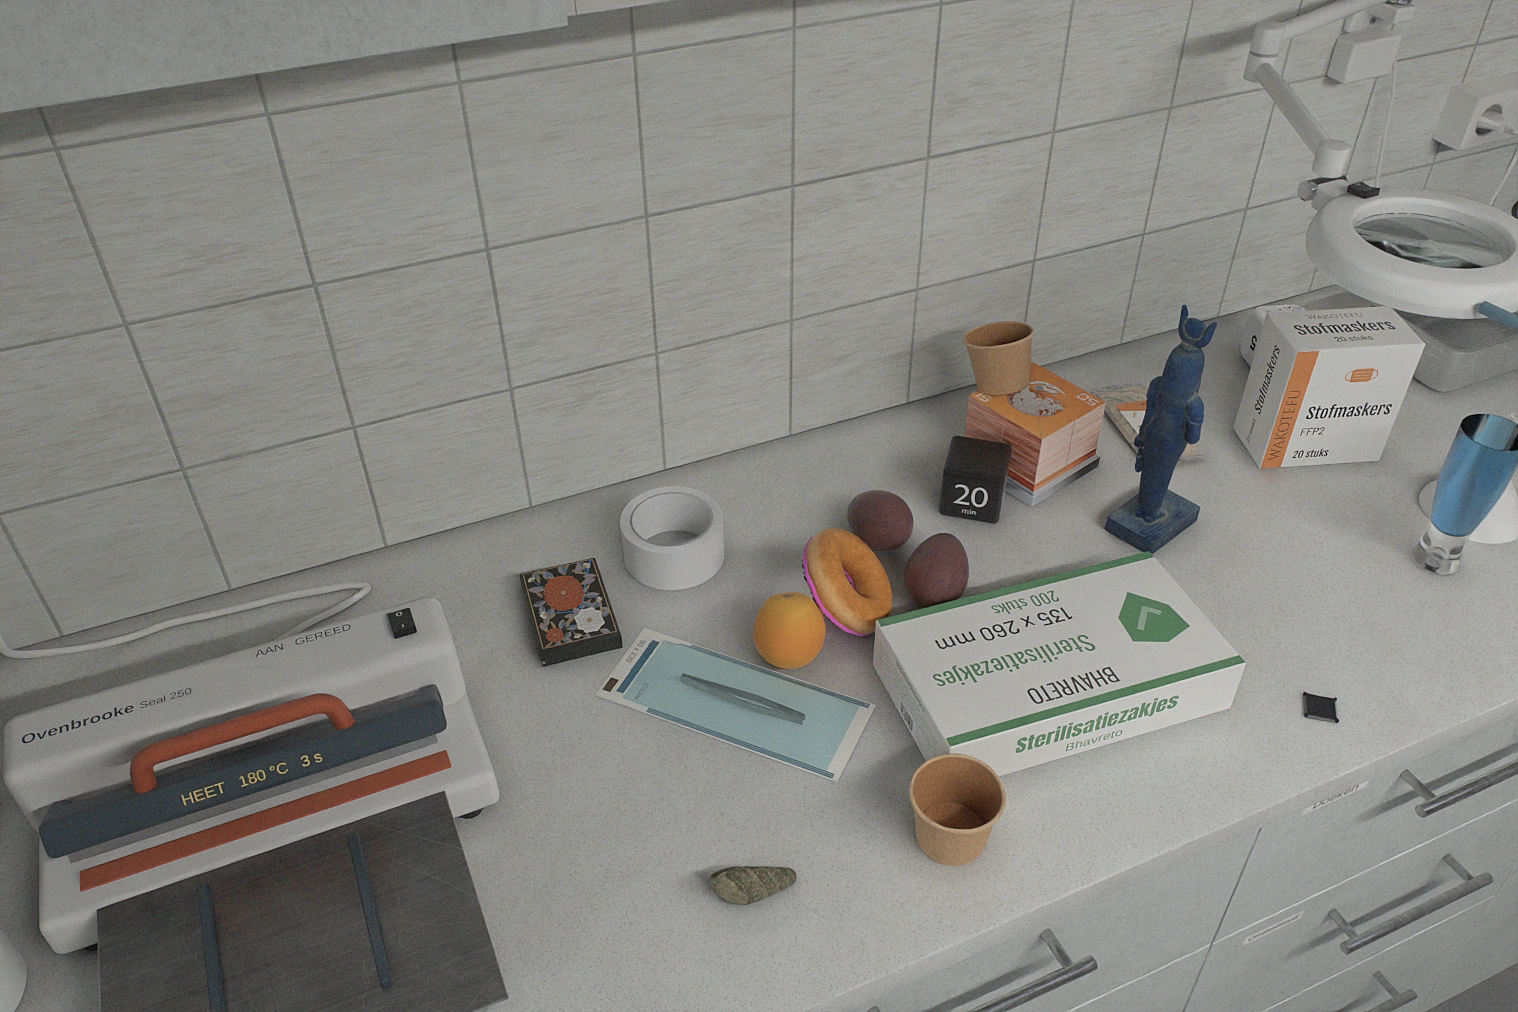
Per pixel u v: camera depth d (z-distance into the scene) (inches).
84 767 35.27
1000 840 38.21
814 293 50.21
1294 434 51.24
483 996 32.37
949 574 44.55
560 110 41.21
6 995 33.63
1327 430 51.27
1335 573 47.34
